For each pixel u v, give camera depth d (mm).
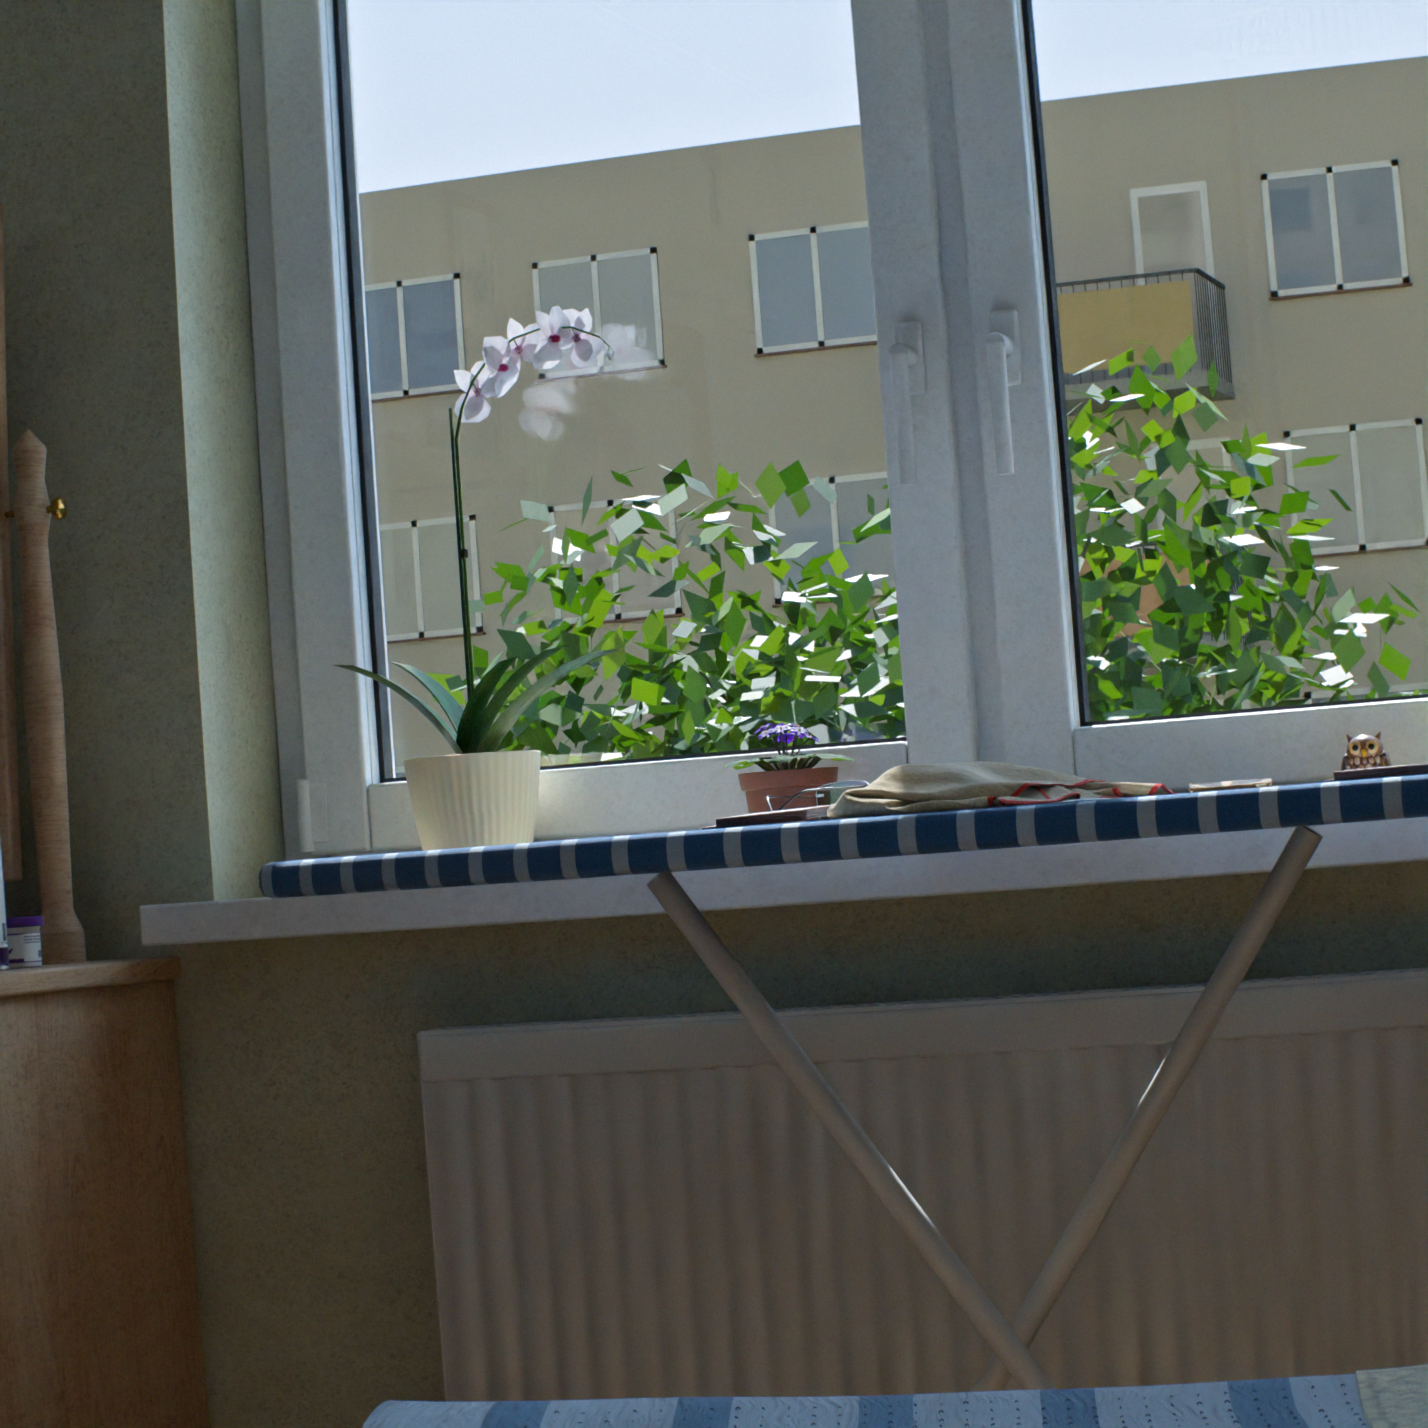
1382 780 2629
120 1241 3365
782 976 3340
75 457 3579
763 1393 3237
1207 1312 3113
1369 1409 1700
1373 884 3171
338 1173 3476
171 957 3496
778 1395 3228
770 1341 3236
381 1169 3462
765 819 2825
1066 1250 2893
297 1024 3492
